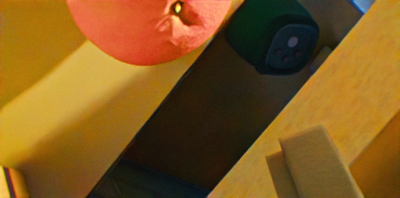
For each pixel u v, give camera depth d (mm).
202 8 187
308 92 258
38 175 264
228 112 743
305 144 54
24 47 222
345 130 237
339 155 51
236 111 749
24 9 213
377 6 249
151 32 185
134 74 255
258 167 262
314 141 54
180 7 185
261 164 261
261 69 591
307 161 52
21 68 227
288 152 54
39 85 236
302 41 596
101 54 241
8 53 220
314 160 52
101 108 258
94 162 275
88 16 182
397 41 235
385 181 255
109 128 267
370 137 228
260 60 583
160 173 751
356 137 232
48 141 255
